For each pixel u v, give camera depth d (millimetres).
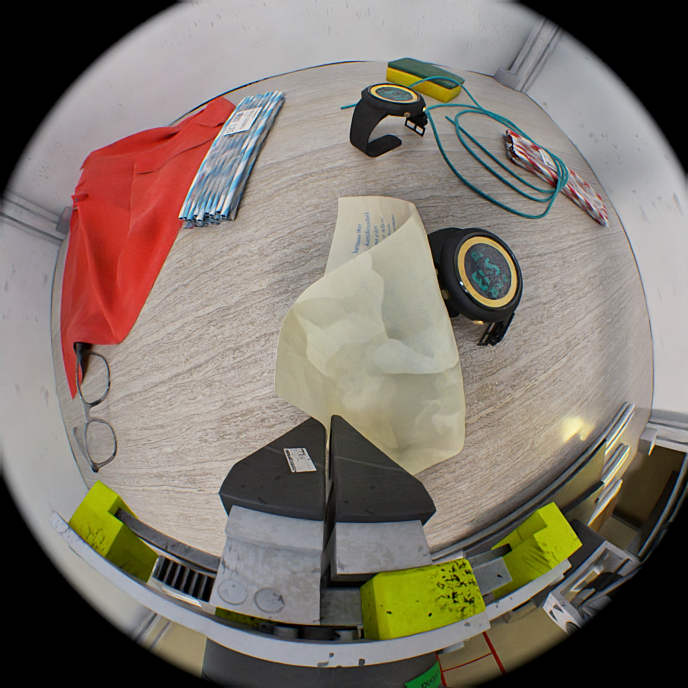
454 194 158
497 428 146
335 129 163
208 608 95
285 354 80
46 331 143
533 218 154
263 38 97
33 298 110
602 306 151
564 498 113
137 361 150
